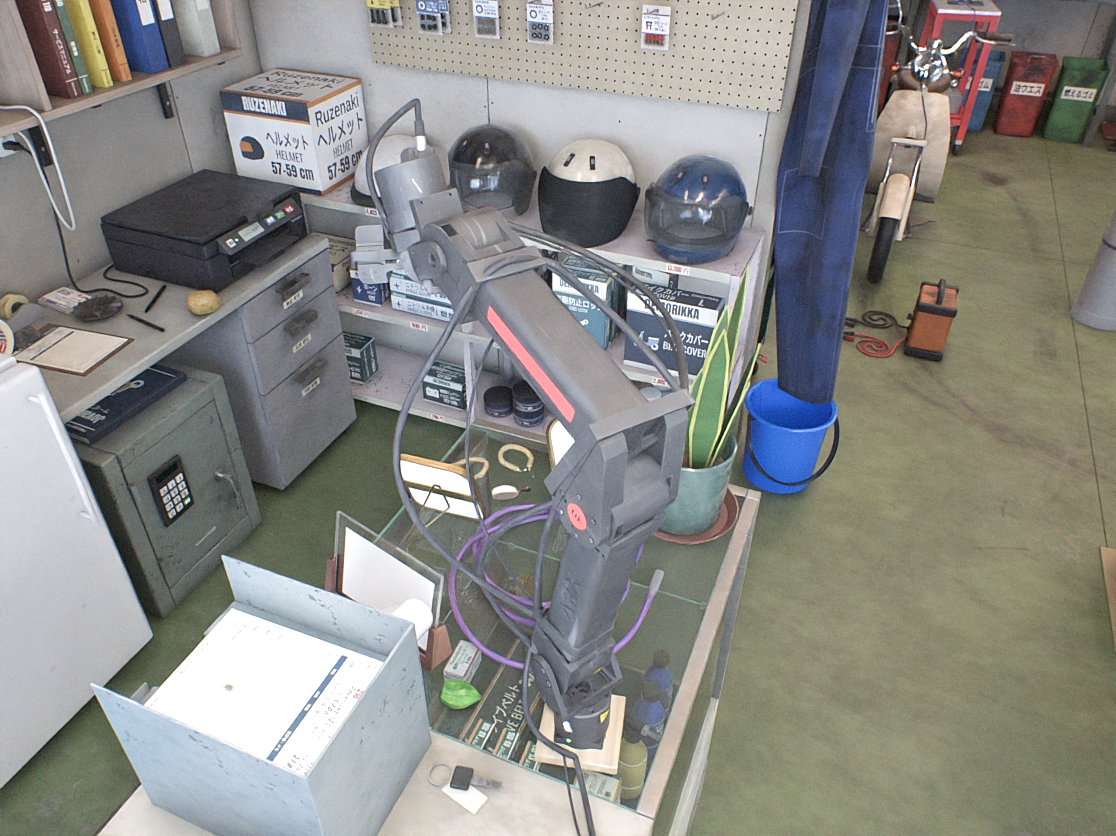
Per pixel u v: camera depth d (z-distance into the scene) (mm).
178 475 2106
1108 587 2296
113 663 1990
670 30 2096
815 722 1961
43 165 2047
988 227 4216
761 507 2551
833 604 2247
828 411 2550
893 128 3535
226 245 2119
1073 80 5054
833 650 2126
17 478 1637
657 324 2282
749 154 2209
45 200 2086
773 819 1775
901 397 3022
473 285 685
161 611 2182
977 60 5178
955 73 3421
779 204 2243
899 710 1988
